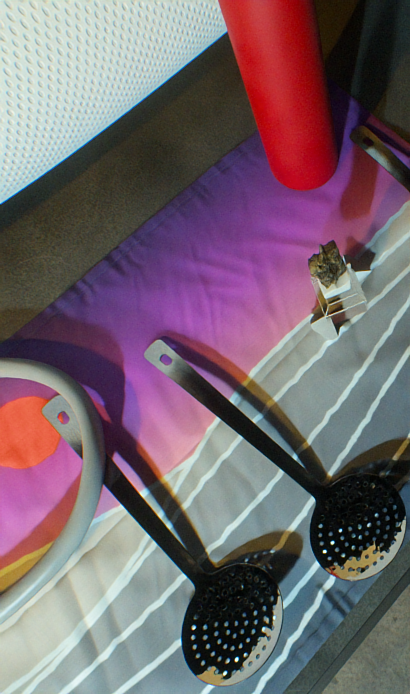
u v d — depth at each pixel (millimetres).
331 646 341
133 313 404
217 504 365
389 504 356
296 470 366
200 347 397
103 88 354
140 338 398
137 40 351
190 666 328
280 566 354
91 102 354
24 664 338
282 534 359
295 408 384
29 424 380
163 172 439
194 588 350
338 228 425
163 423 380
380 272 414
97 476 351
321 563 346
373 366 393
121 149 445
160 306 406
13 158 343
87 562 354
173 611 346
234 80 465
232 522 361
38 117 337
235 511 363
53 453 374
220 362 393
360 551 348
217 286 411
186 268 415
